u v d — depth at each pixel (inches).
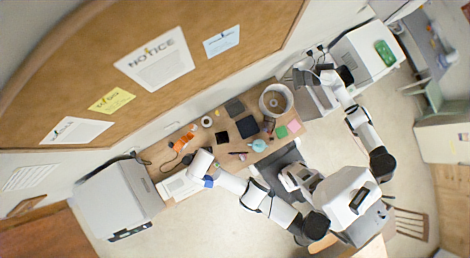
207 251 75.51
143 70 15.62
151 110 25.78
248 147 50.08
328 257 73.80
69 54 8.72
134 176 42.01
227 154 50.01
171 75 19.57
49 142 15.15
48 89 9.65
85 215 36.29
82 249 67.94
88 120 17.21
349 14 30.51
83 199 36.65
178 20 12.23
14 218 41.53
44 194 30.87
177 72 19.70
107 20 8.58
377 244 46.60
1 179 13.24
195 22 13.47
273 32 22.45
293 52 38.67
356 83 45.39
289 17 20.25
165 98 24.71
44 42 6.56
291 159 72.02
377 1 24.93
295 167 53.31
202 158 26.36
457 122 46.40
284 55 37.51
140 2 8.88
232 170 49.63
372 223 22.64
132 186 38.93
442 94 62.01
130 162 43.61
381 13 25.79
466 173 46.20
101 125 20.24
